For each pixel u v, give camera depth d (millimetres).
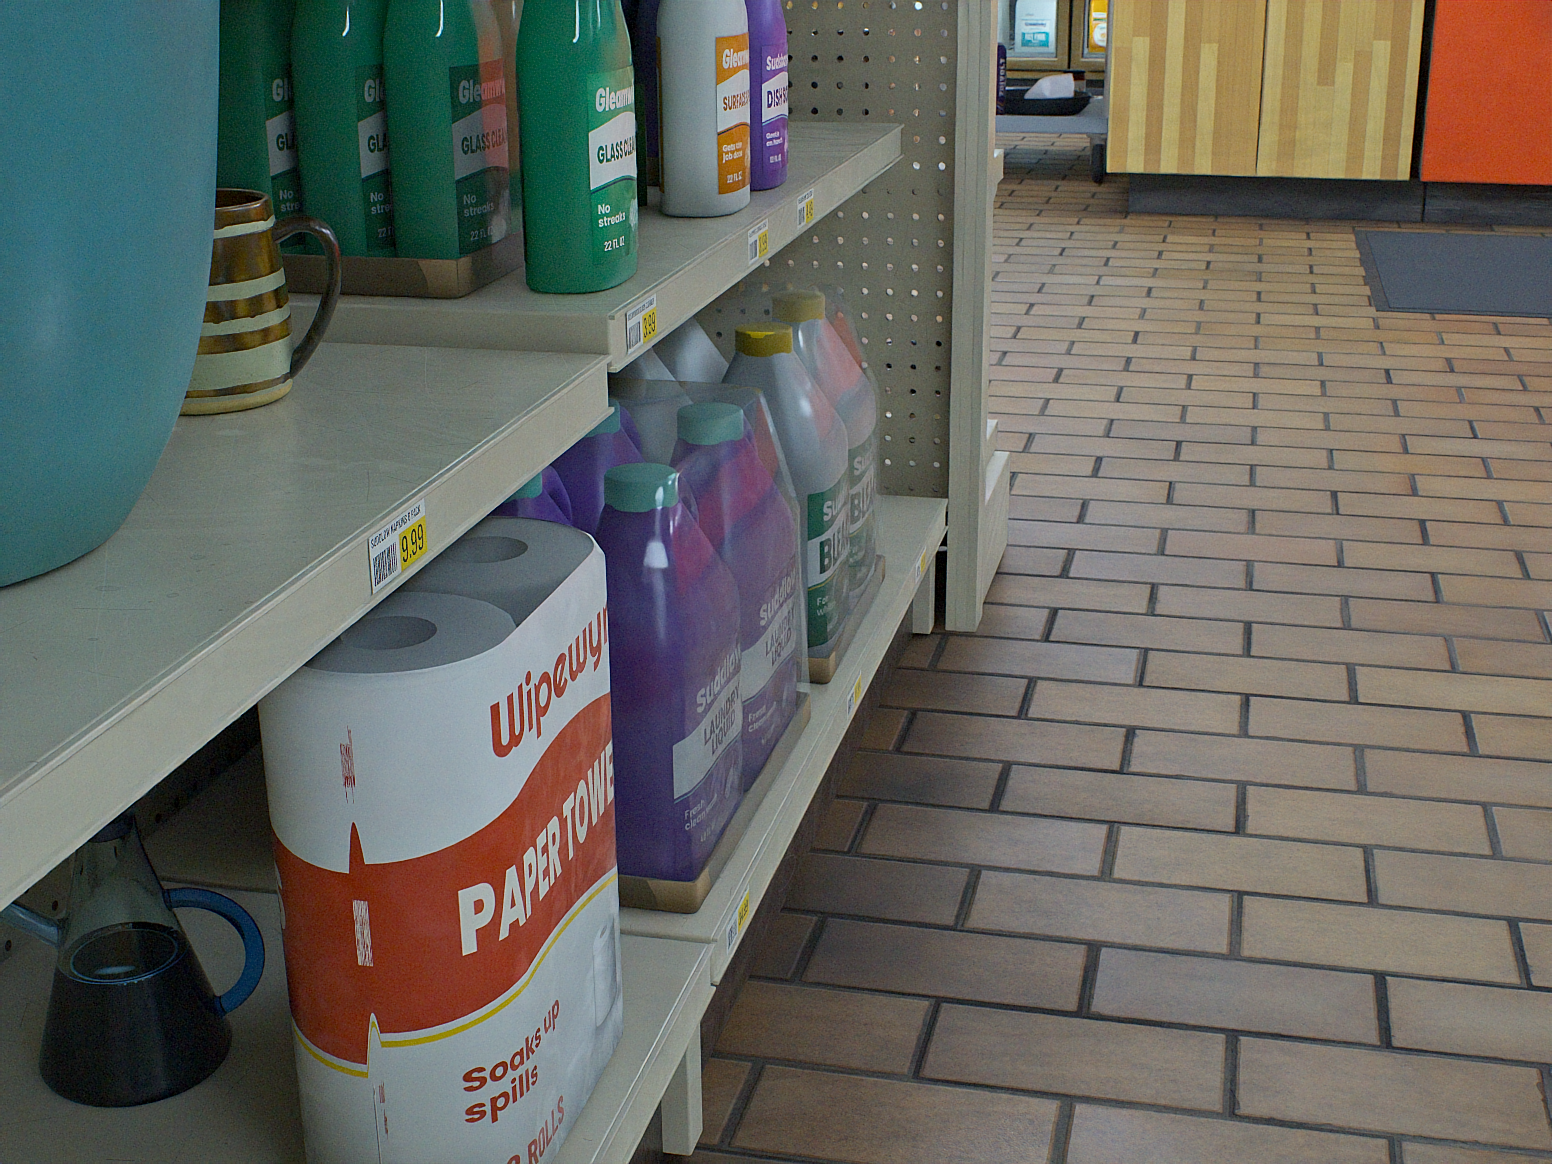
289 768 846
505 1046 900
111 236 666
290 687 831
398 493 826
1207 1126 1247
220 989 1125
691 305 1223
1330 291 3769
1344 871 1566
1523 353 3269
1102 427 2843
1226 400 2985
